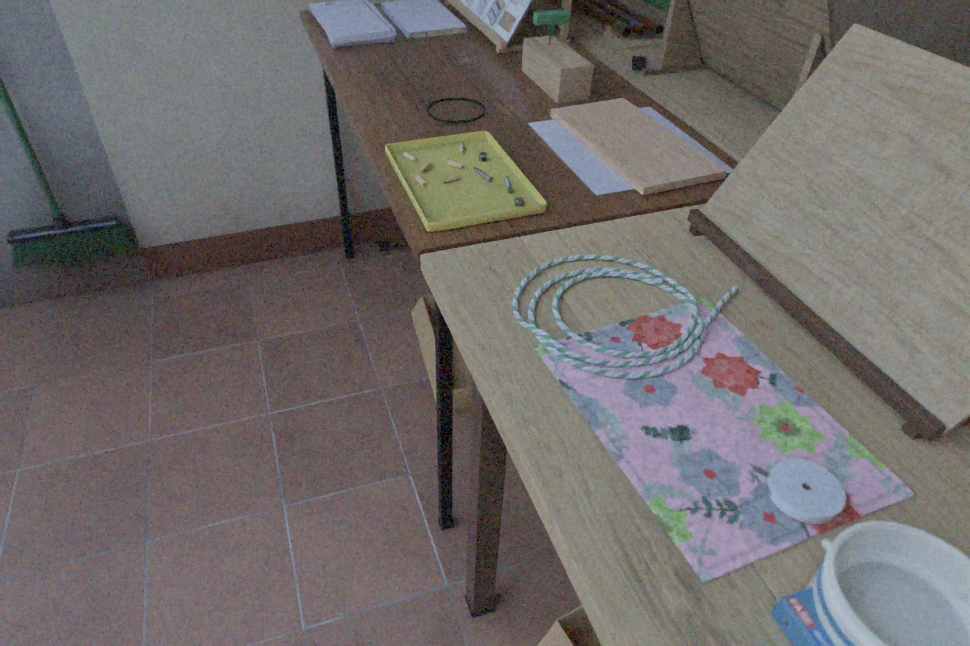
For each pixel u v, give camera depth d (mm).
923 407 699
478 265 937
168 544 1492
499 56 1564
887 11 2449
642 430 710
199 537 1505
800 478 649
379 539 1503
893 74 817
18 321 2065
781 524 624
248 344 1988
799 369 783
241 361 1933
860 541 561
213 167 2046
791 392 752
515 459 706
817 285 830
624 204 1062
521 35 1678
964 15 2571
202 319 2073
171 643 1328
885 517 634
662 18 1787
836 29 2429
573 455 688
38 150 1864
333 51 1588
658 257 953
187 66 1845
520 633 1344
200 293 2171
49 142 1859
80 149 1895
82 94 1809
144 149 1949
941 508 642
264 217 2203
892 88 814
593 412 729
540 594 1406
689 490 653
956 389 687
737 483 658
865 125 829
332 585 1421
